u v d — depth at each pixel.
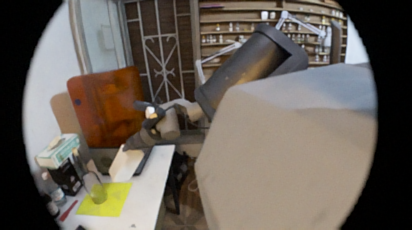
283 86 0.102
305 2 1.312
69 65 0.942
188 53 1.771
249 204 0.060
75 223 0.612
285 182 0.053
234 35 1.481
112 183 0.858
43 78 0.737
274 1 1.345
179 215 1.396
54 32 0.781
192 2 1.506
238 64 0.208
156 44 1.730
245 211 0.060
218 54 1.424
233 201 0.067
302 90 0.090
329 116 0.060
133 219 0.657
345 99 0.071
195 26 1.603
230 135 0.090
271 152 0.064
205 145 0.106
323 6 1.329
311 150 0.051
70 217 0.638
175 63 1.816
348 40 1.453
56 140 0.709
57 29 0.803
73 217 0.641
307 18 1.368
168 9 1.583
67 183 0.722
